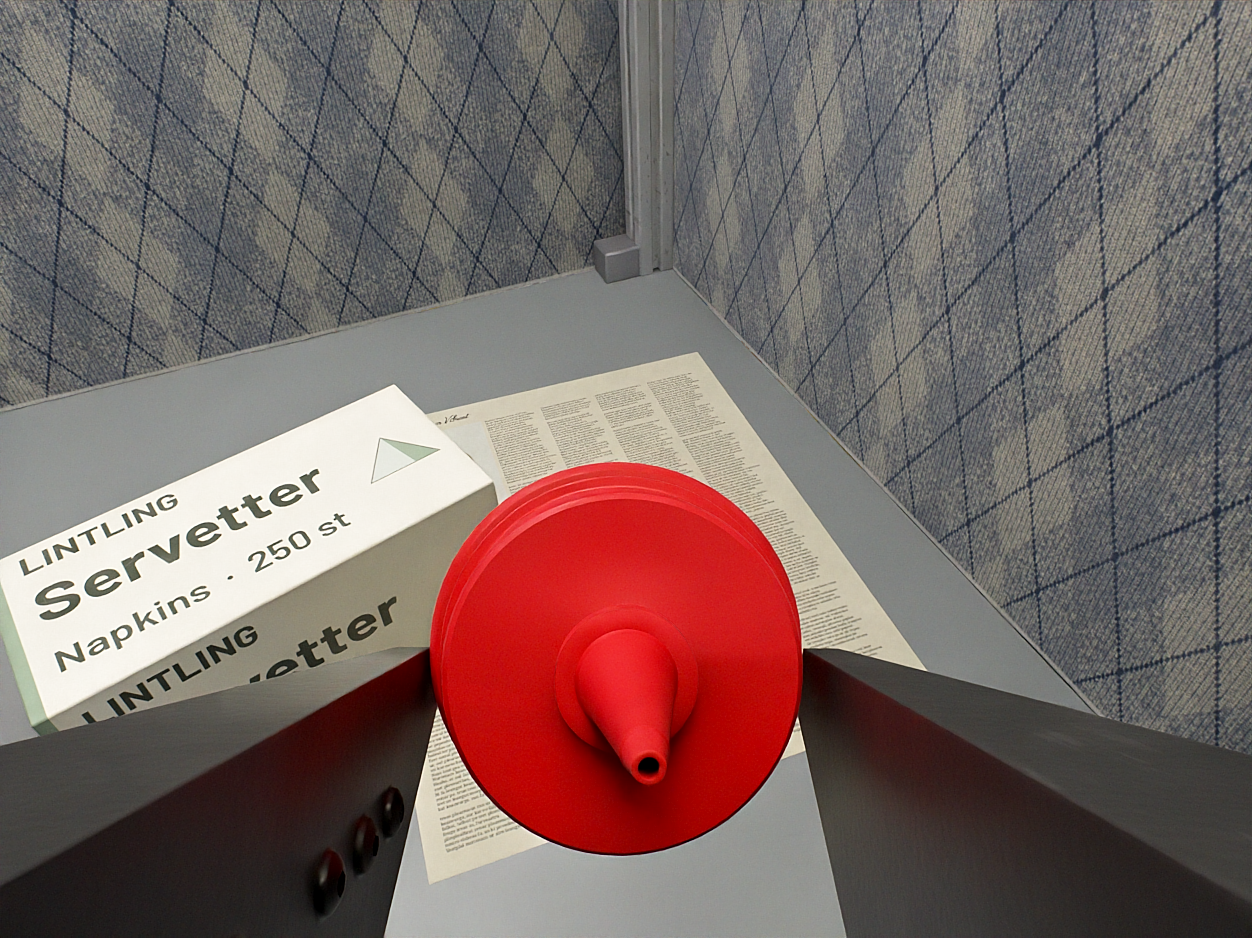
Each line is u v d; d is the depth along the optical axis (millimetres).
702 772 106
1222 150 370
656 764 74
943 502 627
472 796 514
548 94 827
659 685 87
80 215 730
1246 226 370
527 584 105
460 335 878
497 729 104
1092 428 480
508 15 769
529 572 105
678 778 106
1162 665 483
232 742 64
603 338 867
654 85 832
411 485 524
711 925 457
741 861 482
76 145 698
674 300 916
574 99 840
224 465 543
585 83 835
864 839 93
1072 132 436
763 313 798
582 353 849
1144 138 401
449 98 792
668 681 92
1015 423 535
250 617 459
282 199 788
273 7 694
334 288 860
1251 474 401
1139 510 466
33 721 411
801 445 739
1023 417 527
